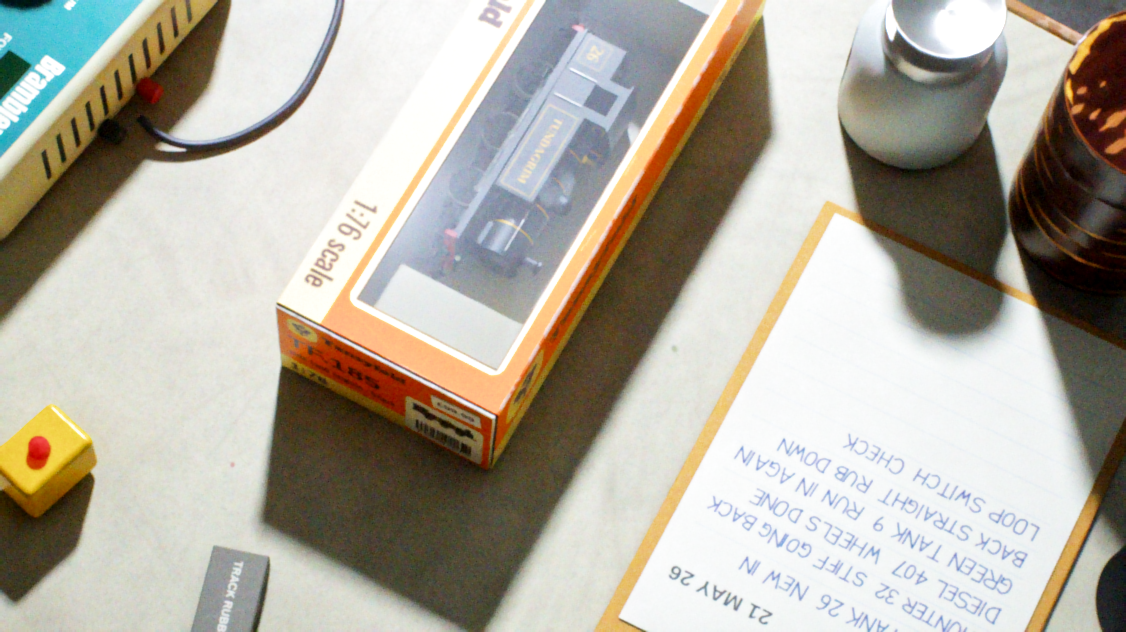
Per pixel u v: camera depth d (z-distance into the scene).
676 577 1.086
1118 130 1.060
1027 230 1.141
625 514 1.100
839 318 1.133
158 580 1.079
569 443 1.110
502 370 1.056
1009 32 1.194
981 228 1.157
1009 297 1.141
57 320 1.118
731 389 1.119
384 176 1.085
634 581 1.086
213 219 1.139
